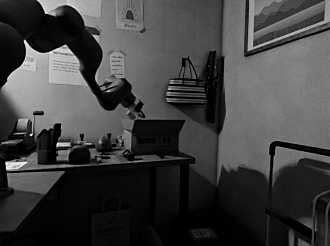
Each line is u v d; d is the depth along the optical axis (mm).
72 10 685
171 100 1531
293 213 1176
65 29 681
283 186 1236
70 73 1380
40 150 861
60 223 1412
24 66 1286
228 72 1708
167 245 1698
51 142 857
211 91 1742
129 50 1512
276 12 1272
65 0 1347
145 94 1574
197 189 1787
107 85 1085
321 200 581
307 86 1105
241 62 1568
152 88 1591
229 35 1698
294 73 1174
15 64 455
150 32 1561
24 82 1292
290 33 1185
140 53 1542
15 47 438
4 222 367
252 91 1465
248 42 1487
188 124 1720
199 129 1760
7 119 1271
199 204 1803
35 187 529
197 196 1791
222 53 1783
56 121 1368
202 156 1786
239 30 1589
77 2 1371
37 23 620
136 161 949
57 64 1350
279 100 1263
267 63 1346
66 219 1424
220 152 1804
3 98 1258
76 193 1438
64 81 1370
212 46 1760
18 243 1188
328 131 1010
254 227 1444
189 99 1557
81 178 1444
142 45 1544
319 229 600
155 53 1584
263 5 1364
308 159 1099
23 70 1286
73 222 1441
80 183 1443
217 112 1816
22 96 1292
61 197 1405
